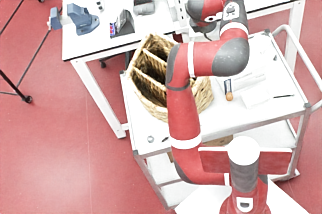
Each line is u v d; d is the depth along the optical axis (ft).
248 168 3.137
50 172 8.363
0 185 8.432
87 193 7.880
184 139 3.797
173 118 3.715
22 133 9.169
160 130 5.137
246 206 3.838
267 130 6.032
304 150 7.461
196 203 4.967
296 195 6.987
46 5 12.002
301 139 5.533
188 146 3.842
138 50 5.163
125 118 8.801
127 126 8.108
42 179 8.300
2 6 12.468
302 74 8.509
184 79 3.473
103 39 6.189
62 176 8.241
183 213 4.925
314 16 9.440
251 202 3.831
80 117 9.091
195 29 4.849
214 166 3.604
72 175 8.204
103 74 9.758
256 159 3.074
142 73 5.133
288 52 6.920
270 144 5.882
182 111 3.640
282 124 6.039
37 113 9.444
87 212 7.634
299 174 7.078
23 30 11.499
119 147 8.374
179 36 9.996
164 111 4.830
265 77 5.224
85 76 6.545
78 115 9.139
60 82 9.905
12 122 9.439
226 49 3.282
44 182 8.245
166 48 5.155
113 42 6.099
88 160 8.343
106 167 8.148
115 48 6.089
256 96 5.032
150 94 5.466
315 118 7.814
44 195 8.059
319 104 4.840
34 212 7.875
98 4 6.465
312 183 7.055
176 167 4.065
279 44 9.147
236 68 3.297
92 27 6.350
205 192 5.029
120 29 6.016
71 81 9.845
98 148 8.472
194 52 3.350
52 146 8.762
